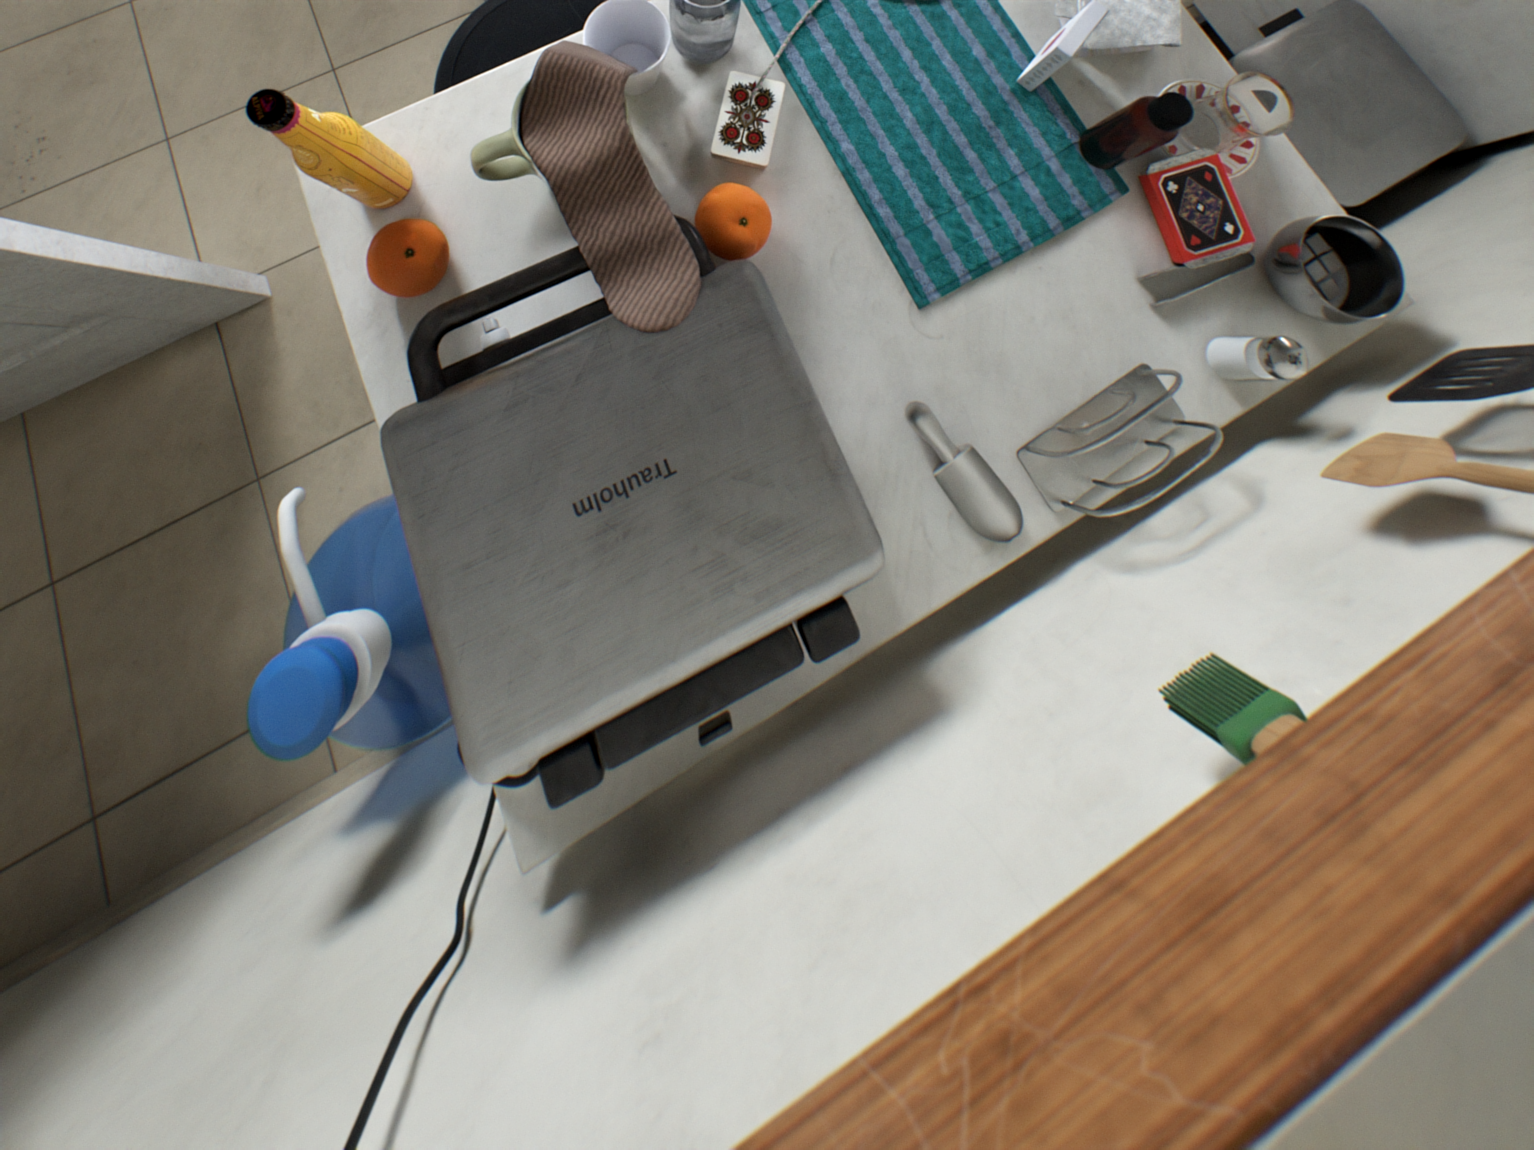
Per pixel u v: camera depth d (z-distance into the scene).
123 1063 0.664
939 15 0.807
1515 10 1.076
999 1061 0.090
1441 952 0.079
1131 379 0.683
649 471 0.545
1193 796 0.374
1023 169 0.749
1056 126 0.766
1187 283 0.719
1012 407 0.676
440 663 0.507
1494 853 0.085
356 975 0.608
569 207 0.612
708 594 0.520
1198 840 0.104
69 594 1.236
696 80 0.778
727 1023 0.387
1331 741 0.108
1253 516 0.580
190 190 1.473
